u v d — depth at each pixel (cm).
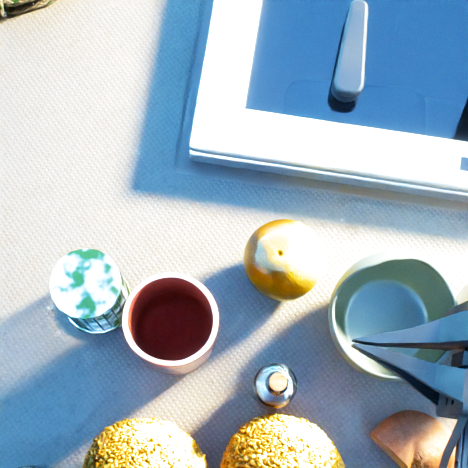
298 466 77.6
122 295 83.1
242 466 78.4
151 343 88.1
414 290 89.1
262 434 79.4
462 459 61.3
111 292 80.7
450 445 62.0
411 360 61.7
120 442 78.8
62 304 80.3
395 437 83.1
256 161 90.9
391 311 88.8
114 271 81.1
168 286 85.1
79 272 81.0
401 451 82.5
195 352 87.9
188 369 83.9
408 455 82.4
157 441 79.0
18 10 95.8
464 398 59.5
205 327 88.4
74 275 80.9
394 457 84.2
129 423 80.6
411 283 88.9
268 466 77.5
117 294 80.6
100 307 80.3
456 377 60.2
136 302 82.8
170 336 88.3
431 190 90.7
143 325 88.3
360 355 87.6
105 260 81.3
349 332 88.2
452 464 83.1
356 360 86.4
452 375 60.4
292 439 78.9
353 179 91.0
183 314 88.9
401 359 61.7
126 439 78.8
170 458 78.3
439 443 82.9
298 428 80.3
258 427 80.2
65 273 81.0
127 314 79.9
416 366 61.5
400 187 91.2
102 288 80.7
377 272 88.7
